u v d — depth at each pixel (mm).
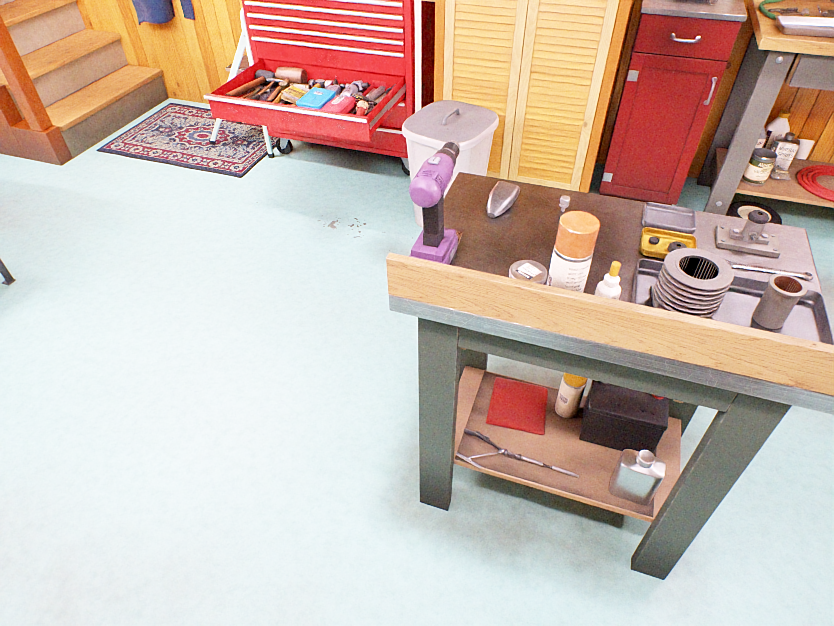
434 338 1194
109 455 1832
